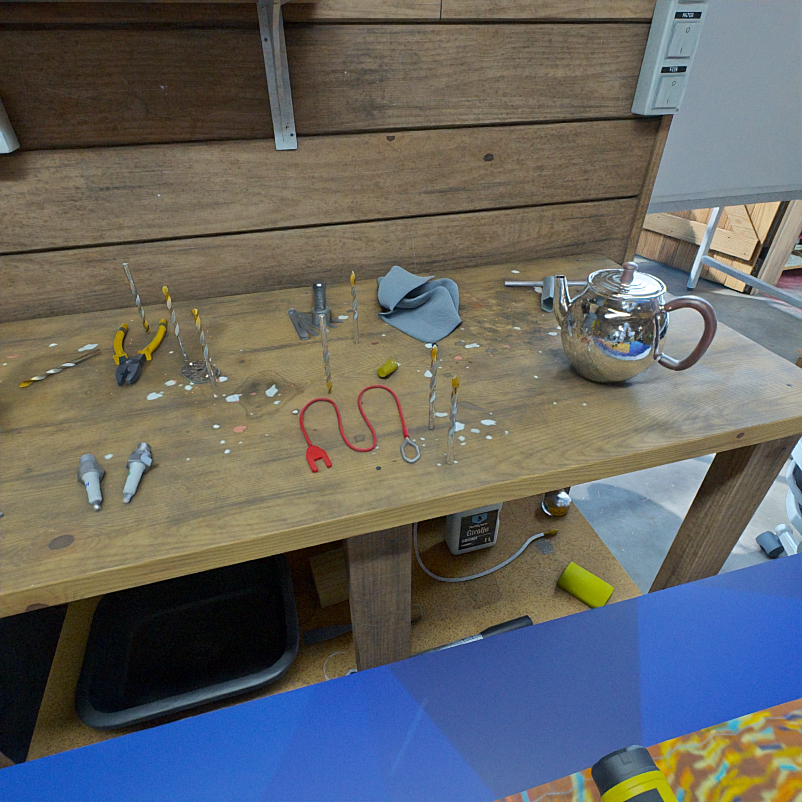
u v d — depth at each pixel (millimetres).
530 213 955
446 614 1008
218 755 343
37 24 633
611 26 809
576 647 401
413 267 952
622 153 937
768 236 2775
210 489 497
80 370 679
